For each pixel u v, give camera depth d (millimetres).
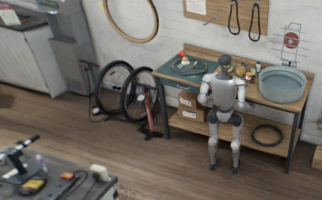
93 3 3517
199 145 3530
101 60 3969
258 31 3128
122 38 3680
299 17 2953
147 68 3578
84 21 3627
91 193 1867
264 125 3555
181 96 3400
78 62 3688
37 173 1946
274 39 3147
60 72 3925
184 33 3406
